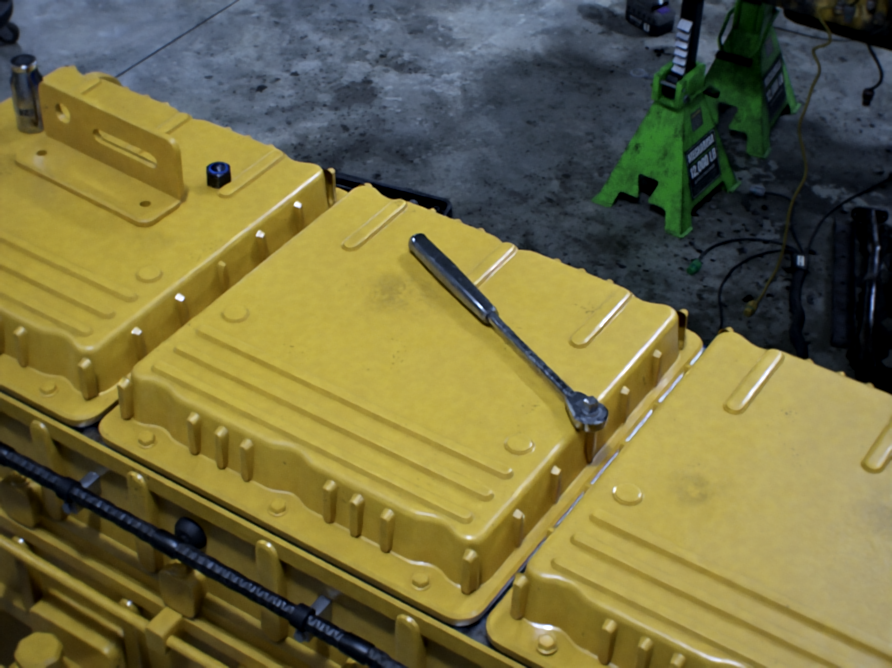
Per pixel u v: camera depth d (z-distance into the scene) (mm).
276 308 1508
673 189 3872
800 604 1239
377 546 1350
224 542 1439
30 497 1558
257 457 1389
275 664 1467
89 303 1502
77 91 1782
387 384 1430
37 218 1610
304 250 1577
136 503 1465
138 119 1749
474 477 1344
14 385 1495
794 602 1241
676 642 1217
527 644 1274
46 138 1704
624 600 1243
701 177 3918
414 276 1548
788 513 1319
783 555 1284
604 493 1333
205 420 1406
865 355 3508
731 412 1407
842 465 1362
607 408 1430
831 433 1391
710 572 1265
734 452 1372
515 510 1329
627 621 1233
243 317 1494
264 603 1377
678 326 1545
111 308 1497
